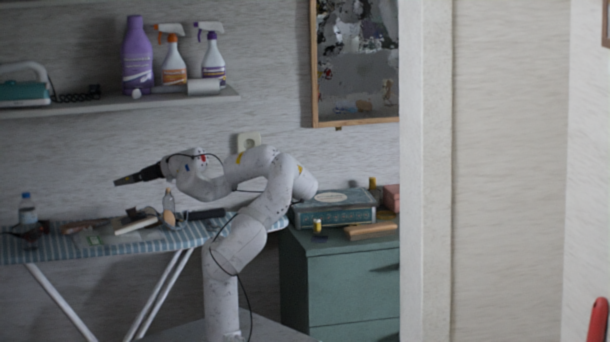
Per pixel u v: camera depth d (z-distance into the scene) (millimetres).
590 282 2081
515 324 2184
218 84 4066
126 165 4243
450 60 2026
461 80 2048
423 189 2069
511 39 2053
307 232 4184
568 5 2064
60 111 3930
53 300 4003
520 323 2186
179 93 4115
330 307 4083
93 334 4357
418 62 2029
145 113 4216
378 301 4121
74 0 3858
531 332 2196
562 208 2152
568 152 2125
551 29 2067
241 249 3454
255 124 4323
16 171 4151
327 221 4213
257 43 4256
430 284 2114
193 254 4379
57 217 4225
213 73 4147
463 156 2081
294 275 4219
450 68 2029
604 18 1911
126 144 4225
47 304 4288
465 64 2043
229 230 4021
